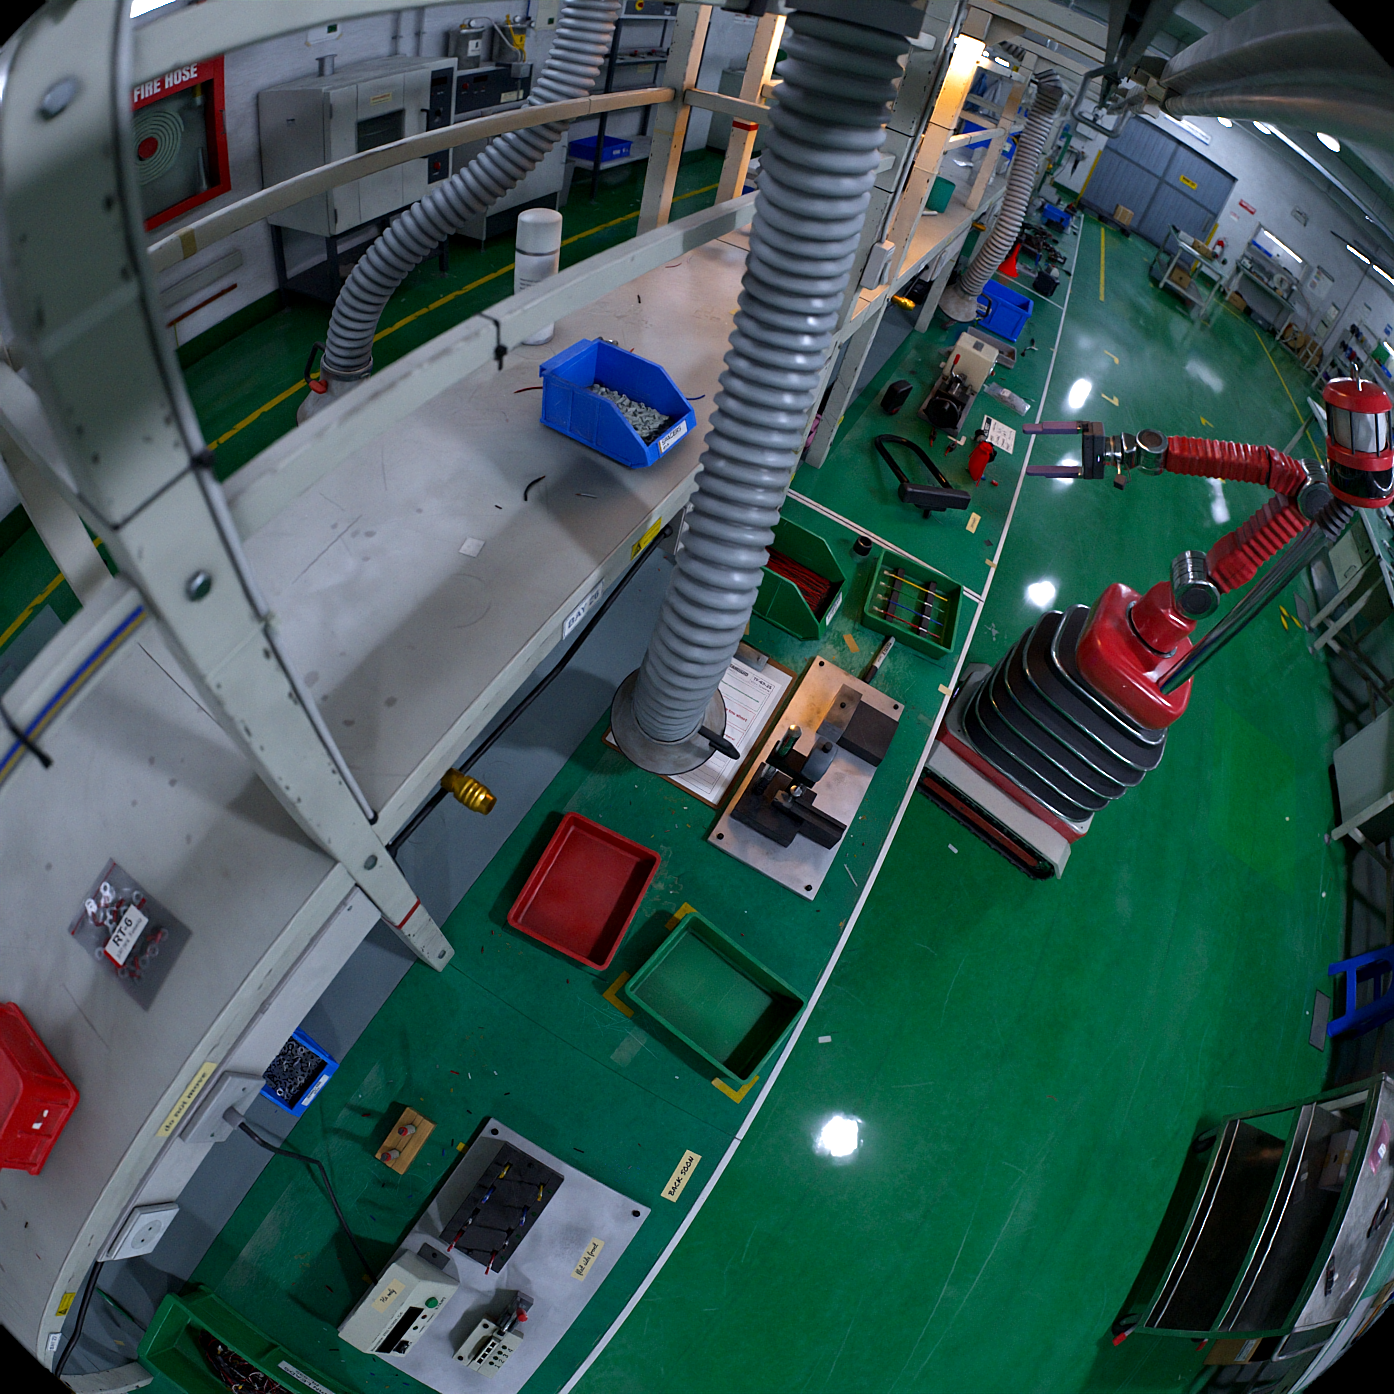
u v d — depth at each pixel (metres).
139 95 1.310
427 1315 0.592
